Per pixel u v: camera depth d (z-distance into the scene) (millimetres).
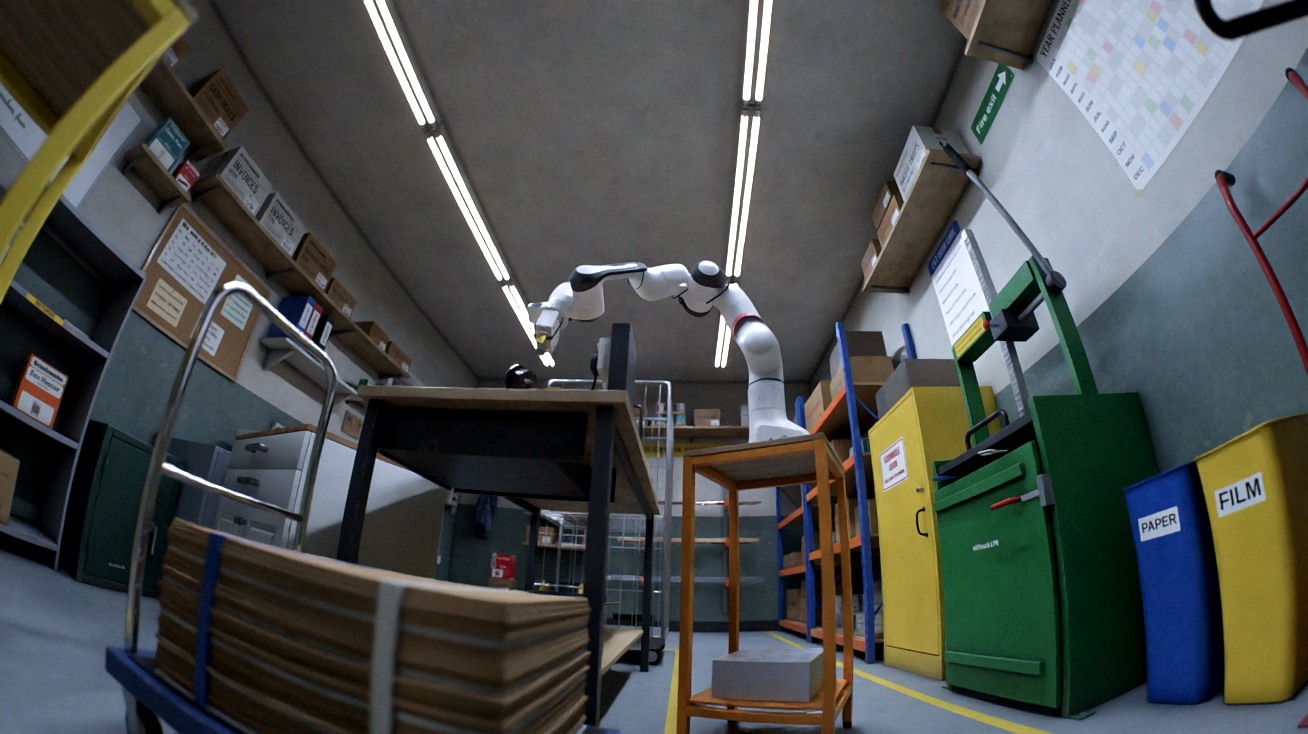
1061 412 1020
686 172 2802
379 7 1661
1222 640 425
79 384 1012
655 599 4456
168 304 1571
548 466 1177
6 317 651
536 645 479
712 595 4444
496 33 1943
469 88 2229
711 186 2897
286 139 2292
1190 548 552
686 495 1212
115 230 1198
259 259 2201
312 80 2014
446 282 3877
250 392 2196
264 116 2055
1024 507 1018
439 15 1812
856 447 2508
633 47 2049
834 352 3227
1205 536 536
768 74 2149
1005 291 1415
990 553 1147
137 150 1161
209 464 1413
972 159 1872
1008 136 1615
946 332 2356
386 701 348
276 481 1189
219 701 328
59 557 757
